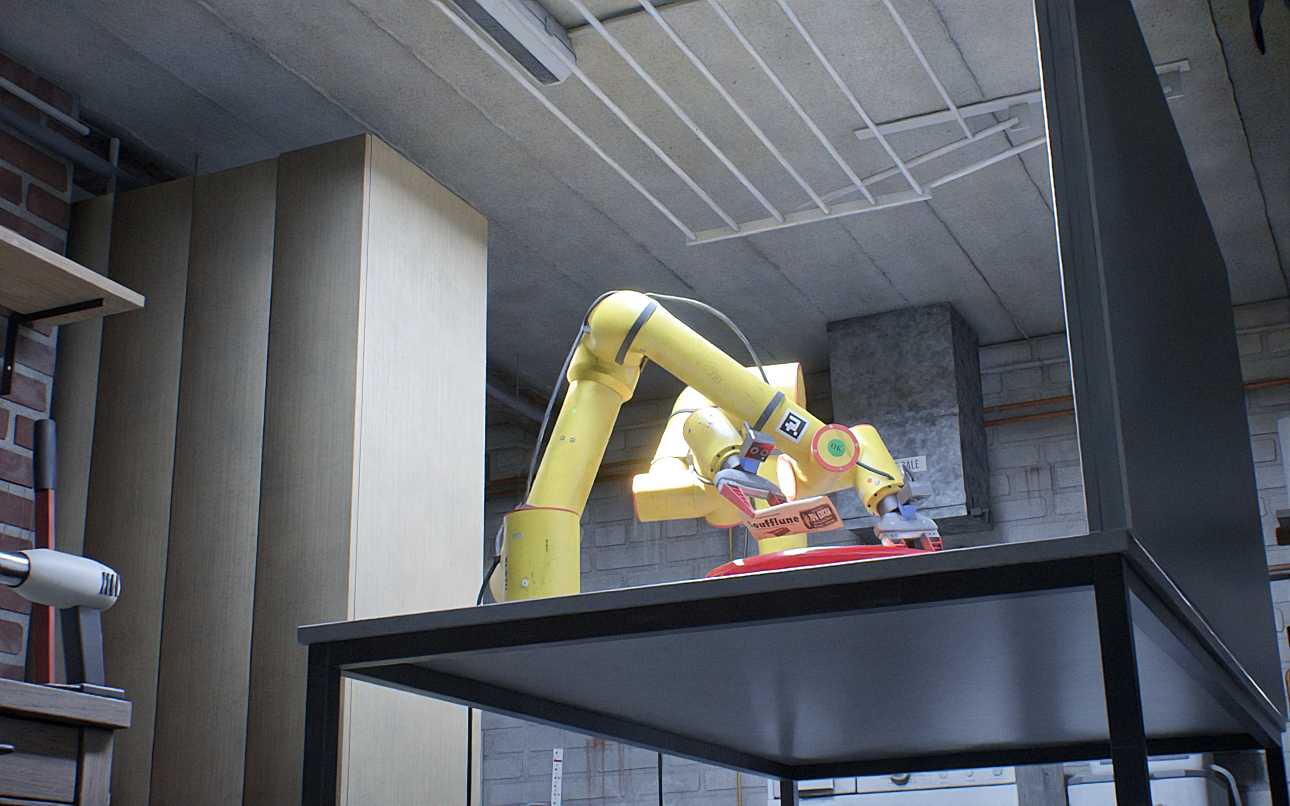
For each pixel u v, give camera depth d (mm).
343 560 2837
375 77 3338
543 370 4978
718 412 2842
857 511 4472
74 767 2242
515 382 5022
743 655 2310
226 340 3075
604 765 4979
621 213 3962
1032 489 4703
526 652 2248
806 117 3152
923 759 3490
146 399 3112
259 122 3493
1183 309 2597
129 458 3088
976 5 3139
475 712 3128
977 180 3847
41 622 2738
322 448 2920
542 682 2484
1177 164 2872
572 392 2852
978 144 3679
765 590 1913
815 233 4096
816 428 2757
